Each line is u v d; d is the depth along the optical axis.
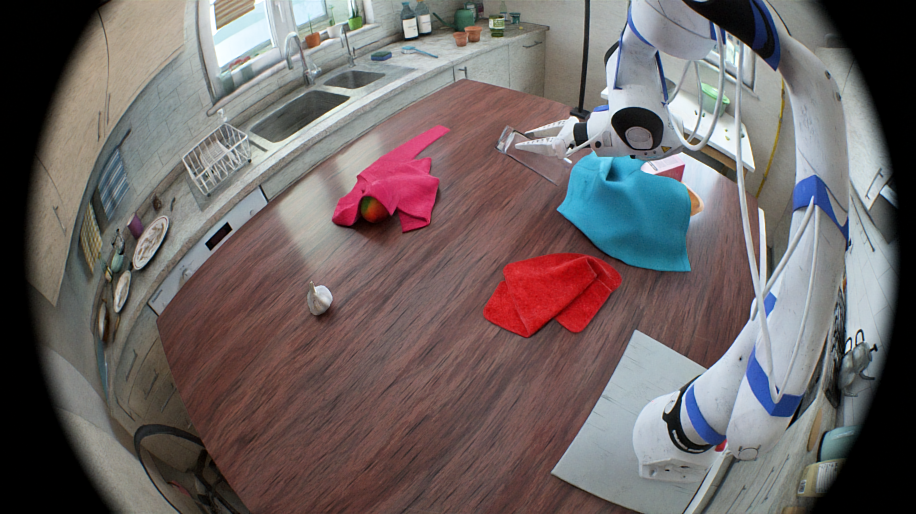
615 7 1.445
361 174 0.918
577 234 0.735
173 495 0.397
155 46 0.382
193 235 0.762
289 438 0.477
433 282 0.682
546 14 1.788
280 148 0.979
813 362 0.084
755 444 0.115
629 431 0.444
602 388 0.511
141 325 0.637
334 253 0.752
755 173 1.460
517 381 0.539
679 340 0.543
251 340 0.610
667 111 0.407
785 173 1.214
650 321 0.580
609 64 0.461
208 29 0.797
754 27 0.064
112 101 0.251
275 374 0.561
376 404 0.526
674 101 1.399
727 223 0.723
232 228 0.908
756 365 0.164
